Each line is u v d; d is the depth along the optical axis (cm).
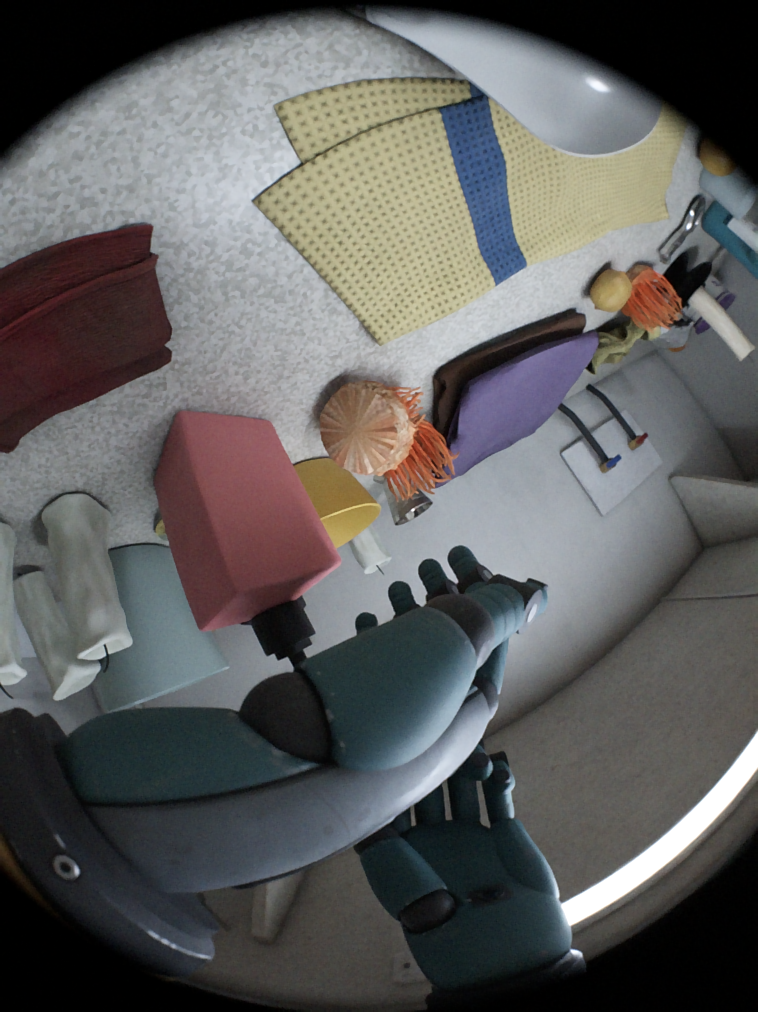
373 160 8.0
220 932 10.9
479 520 55.0
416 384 28.0
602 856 10.4
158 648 21.8
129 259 6.9
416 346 22.9
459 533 55.0
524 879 5.7
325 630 53.9
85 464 15.2
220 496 15.4
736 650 18.3
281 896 17.6
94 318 7.7
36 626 15.7
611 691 33.8
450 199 11.0
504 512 54.7
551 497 54.0
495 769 10.6
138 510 22.5
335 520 39.7
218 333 13.8
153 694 19.3
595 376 53.2
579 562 50.2
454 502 56.5
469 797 11.6
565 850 13.7
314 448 29.6
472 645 6.5
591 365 41.8
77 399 10.4
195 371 15.1
